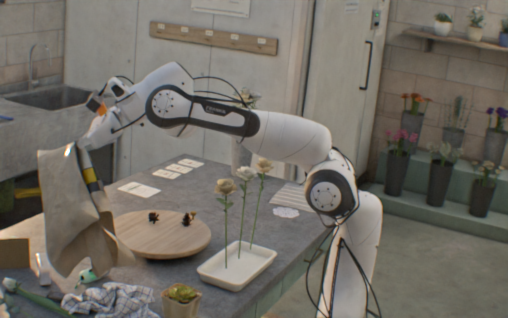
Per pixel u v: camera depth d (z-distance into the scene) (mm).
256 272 1900
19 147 3512
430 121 5293
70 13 4424
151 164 4378
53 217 1503
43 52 4340
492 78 4958
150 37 4142
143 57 4205
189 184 2662
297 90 3735
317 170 1389
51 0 4285
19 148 3514
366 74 4568
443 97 5192
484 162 4761
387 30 5287
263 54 3788
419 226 4764
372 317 3432
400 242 4449
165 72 1475
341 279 1444
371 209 1406
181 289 1658
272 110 3846
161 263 1963
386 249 4318
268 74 3803
